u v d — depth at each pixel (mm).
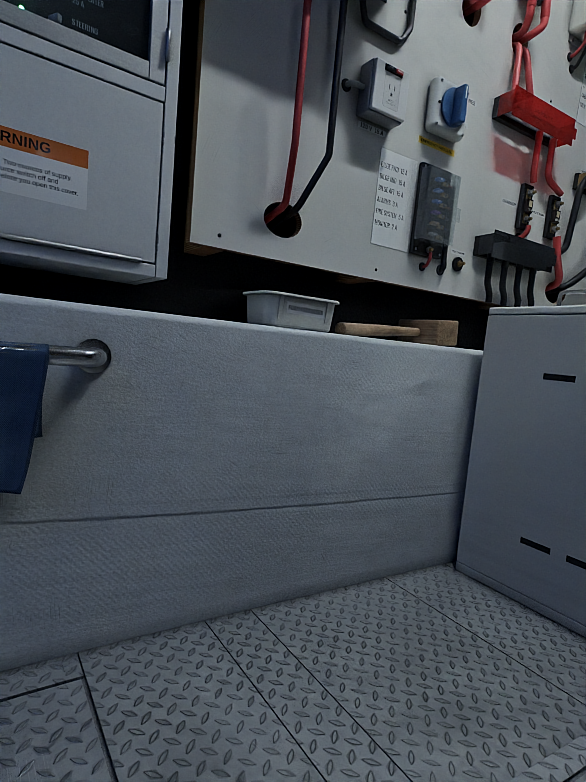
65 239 658
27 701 629
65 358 613
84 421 691
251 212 849
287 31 842
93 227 674
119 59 666
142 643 760
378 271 1018
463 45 1059
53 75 628
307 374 883
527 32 1158
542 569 966
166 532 778
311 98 882
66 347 617
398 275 1048
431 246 1072
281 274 1024
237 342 800
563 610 933
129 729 597
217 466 811
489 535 1063
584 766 613
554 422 952
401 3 959
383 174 989
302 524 922
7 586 667
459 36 1049
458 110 1003
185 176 890
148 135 696
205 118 786
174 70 704
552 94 1237
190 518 797
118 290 856
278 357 846
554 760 616
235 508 840
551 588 952
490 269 1158
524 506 999
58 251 655
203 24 767
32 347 595
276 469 874
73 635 723
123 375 711
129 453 730
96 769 542
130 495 739
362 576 1024
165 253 730
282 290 1030
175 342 745
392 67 906
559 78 1243
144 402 732
